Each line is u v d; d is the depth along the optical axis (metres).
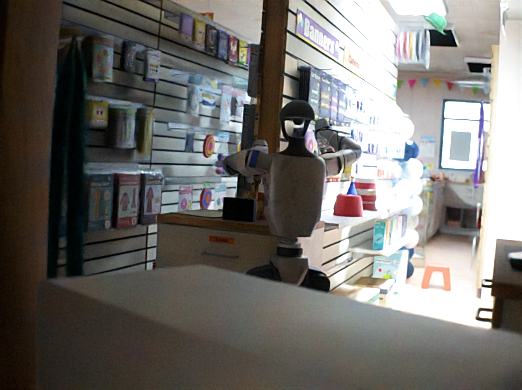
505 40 5.306
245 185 3.013
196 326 0.860
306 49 3.167
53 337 1.067
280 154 2.240
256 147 2.487
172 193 4.817
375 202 3.856
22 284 1.264
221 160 5.152
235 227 2.526
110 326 0.947
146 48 4.133
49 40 1.273
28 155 1.252
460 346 0.828
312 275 2.346
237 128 5.849
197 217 2.621
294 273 2.279
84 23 3.606
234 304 1.006
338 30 3.703
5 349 1.223
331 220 3.092
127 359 0.920
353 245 4.531
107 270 4.080
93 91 3.769
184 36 4.391
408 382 0.678
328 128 2.542
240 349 0.769
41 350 1.099
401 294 5.178
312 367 0.716
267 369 0.737
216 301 1.018
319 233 2.780
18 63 1.194
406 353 0.788
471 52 9.454
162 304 0.971
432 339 0.859
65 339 1.039
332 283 4.058
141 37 4.202
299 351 0.776
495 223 5.423
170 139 4.714
